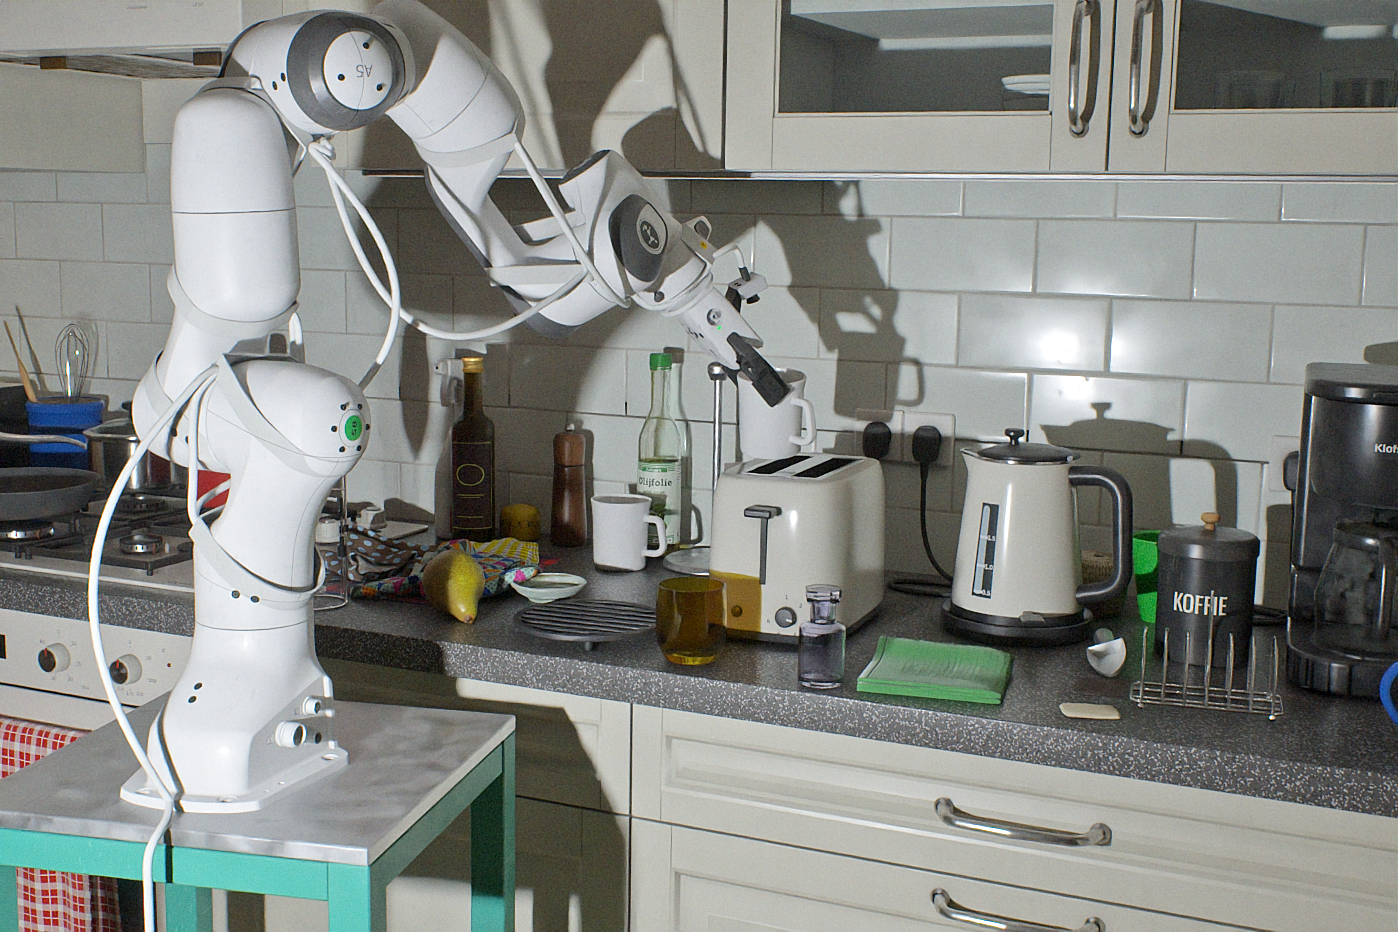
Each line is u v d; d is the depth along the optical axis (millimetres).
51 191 2844
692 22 1947
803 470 1949
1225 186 2060
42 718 2181
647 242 1758
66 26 2167
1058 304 2164
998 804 1683
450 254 2534
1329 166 1684
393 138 2137
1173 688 1745
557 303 1780
